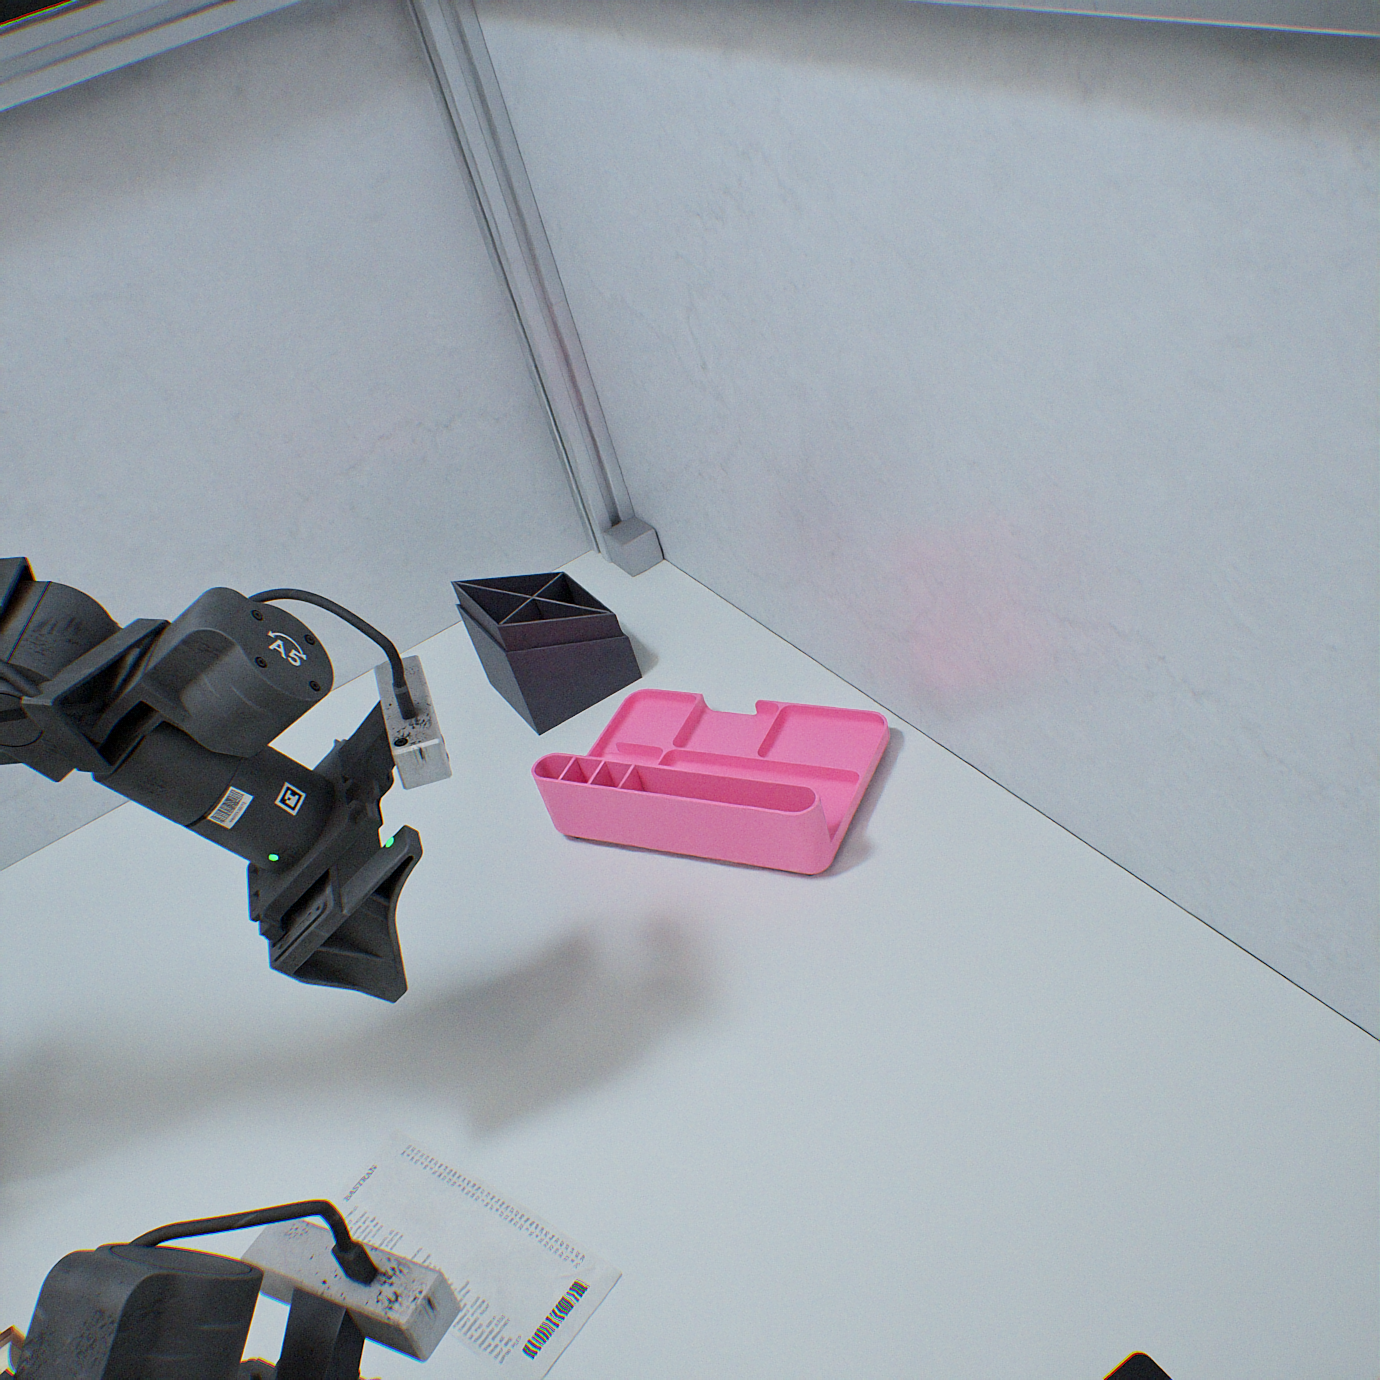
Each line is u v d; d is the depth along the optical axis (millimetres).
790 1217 737
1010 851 902
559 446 1245
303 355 1098
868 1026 821
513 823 1041
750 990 863
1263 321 554
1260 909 767
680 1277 725
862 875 916
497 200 1088
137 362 1033
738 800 935
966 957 844
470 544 1253
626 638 1119
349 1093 874
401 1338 516
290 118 1018
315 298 1084
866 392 835
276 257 1054
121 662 680
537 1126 821
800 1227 731
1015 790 938
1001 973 828
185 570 1121
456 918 975
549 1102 832
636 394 1137
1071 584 759
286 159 1028
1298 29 433
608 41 877
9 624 631
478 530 1252
